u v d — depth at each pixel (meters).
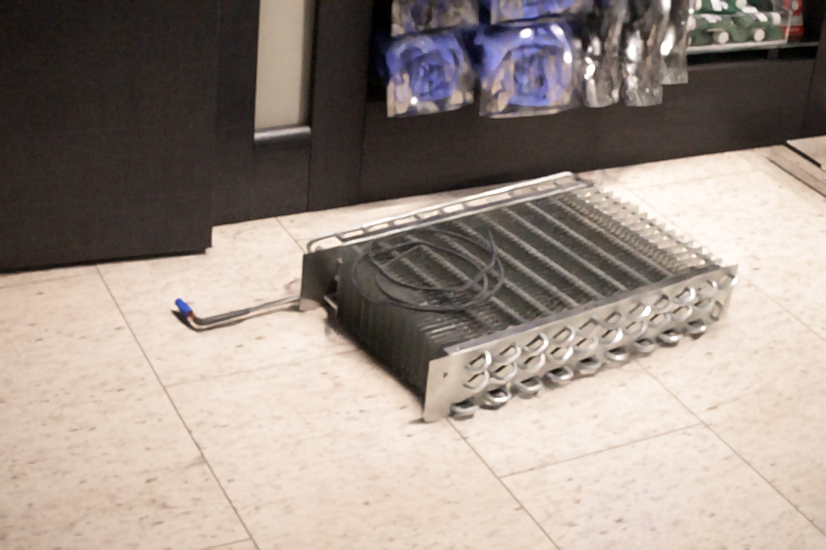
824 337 1.897
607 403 1.707
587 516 1.502
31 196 1.811
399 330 1.706
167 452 1.539
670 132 2.376
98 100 1.781
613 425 1.665
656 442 1.639
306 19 1.961
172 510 1.449
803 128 2.531
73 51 1.734
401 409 1.659
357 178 2.114
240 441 1.572
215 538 1.415
